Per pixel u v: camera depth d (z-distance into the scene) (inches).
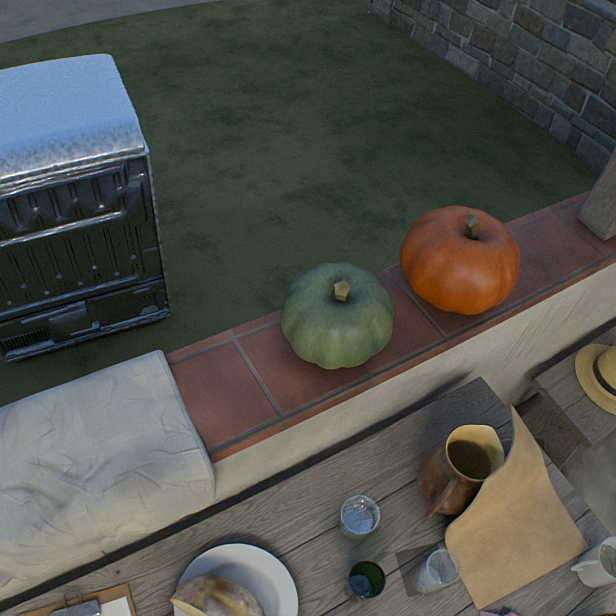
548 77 138.14
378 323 37.44
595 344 73.22
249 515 43.00
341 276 39.01
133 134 62.93
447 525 43.74
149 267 80.80
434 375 49.54
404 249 43.50
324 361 37.88
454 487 37.58
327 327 36.68
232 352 41.18
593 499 76.79
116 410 36.94
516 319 50.75
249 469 42.52
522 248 52.06
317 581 40.08
